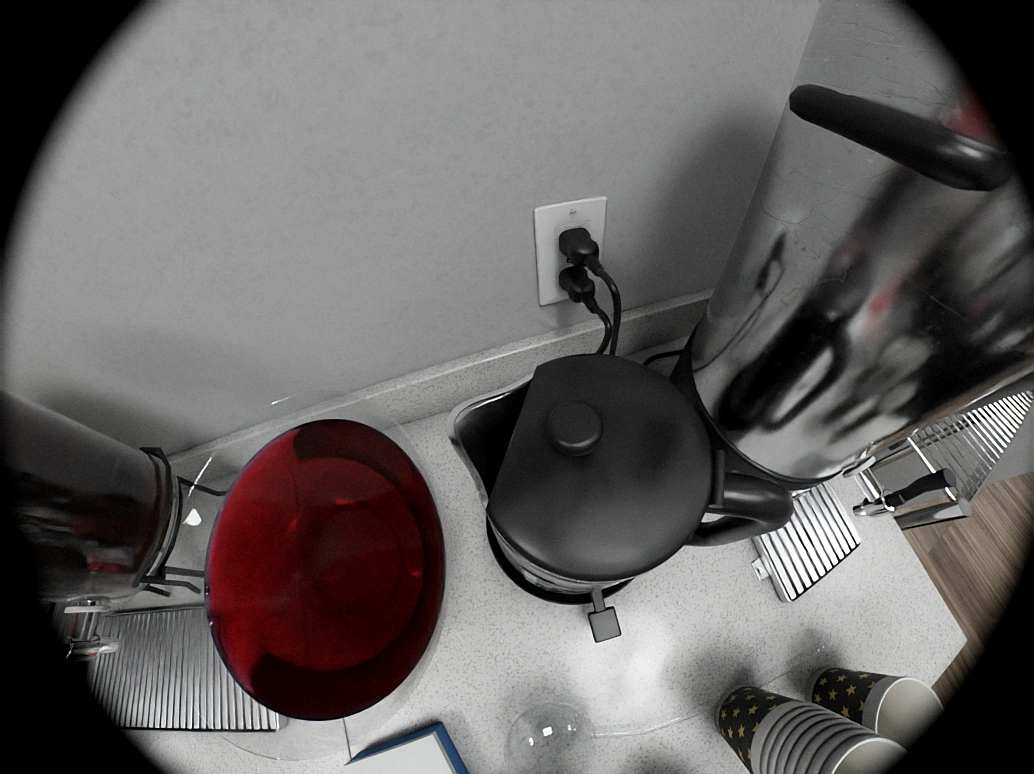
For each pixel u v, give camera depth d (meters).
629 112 0.191
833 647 0.197
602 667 0.232
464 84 0.152
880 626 0.194
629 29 0.140
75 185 0.091
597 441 0.123
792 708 0.128
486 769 0.179
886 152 0.058
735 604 0.247
